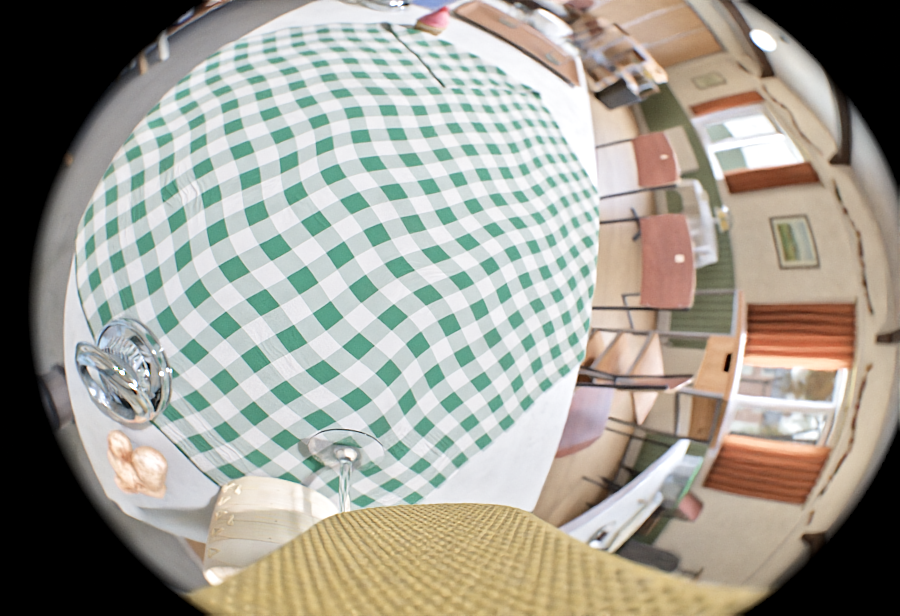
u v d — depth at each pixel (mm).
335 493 207
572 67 497
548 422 387
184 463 115
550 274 381
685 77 1977
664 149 798
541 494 1508
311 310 212
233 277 171
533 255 362
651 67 1573
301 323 207
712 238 1664
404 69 242
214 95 111
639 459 2145
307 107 186
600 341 1663
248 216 174
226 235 164
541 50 430
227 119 135
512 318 340
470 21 292
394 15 208
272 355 191
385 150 243
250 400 175
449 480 288
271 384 188
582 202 436
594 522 567
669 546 1243
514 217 343
